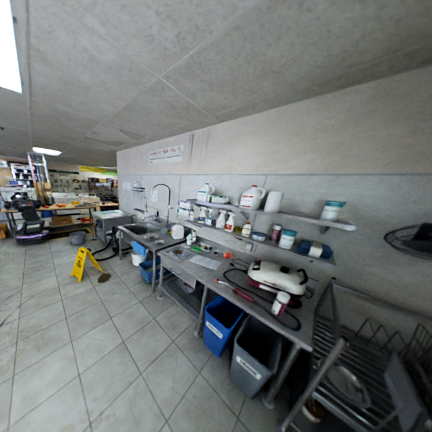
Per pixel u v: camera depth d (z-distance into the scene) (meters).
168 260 1.491
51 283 1.947
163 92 1.097
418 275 0.848
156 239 2.001
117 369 1.107
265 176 1.321
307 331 0.812
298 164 1.149
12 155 5.573
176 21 0.613
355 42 0.647
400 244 0.874
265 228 1.396
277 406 0.975
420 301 0.858
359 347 1.008
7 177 5.866
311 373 0.792
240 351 0.950
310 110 1.052
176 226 2.032
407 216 0.841
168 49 0.743
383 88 0.830
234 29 0.628
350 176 0.968
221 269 1.370
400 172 0.836
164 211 2.500
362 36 0.621
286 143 1.180
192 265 1.404
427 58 0.695
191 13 0.581
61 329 1.369
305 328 0.829
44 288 1.852
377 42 0.641
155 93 1.116
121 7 0.578
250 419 0.911
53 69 0.940
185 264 1.413
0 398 0.924
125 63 0.851
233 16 0.581
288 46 0.685
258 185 1.377
